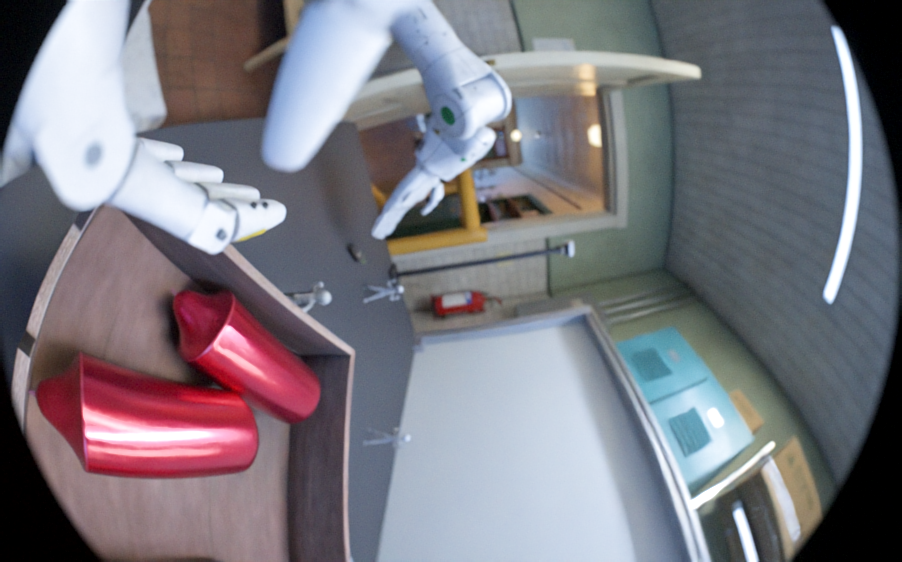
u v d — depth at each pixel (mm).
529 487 452
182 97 604
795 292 555
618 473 408
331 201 525
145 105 274
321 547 135
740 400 494
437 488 492
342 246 552
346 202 595
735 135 847
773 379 634
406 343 877
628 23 1133
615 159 1579
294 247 387
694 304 1421
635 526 278
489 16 1250
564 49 1305
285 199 374
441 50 298
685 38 898
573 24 1214
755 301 876
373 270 705
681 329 1287
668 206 1683
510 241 1878
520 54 674
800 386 411
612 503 350
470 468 529
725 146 959
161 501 54
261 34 1008
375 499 427
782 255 652
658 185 1625
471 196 1336
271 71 1169
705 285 1374
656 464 375
